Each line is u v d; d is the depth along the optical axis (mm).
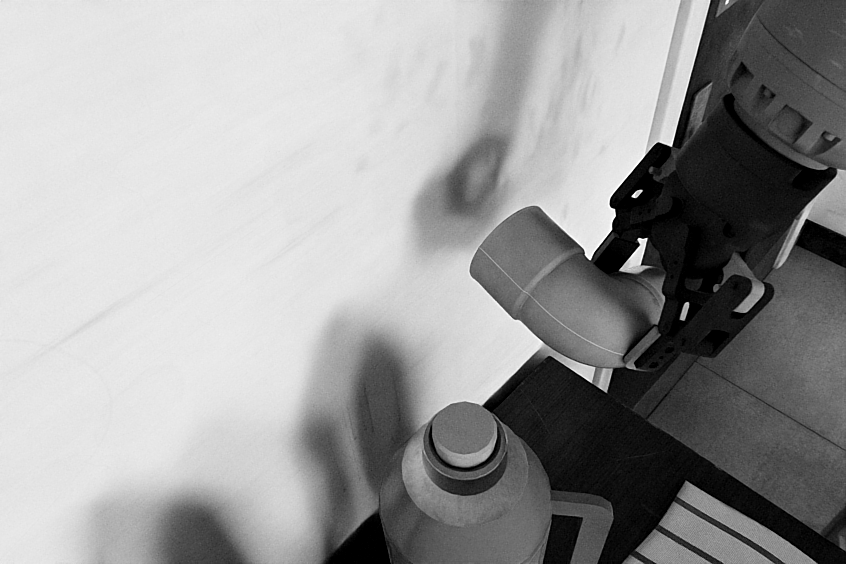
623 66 672
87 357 373
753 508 747
